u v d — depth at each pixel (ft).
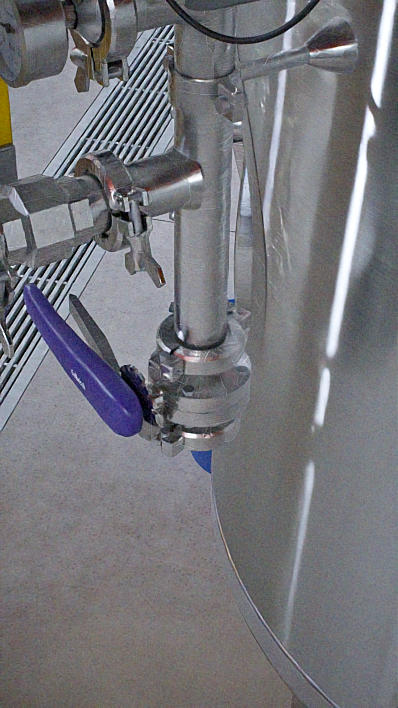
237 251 3.739
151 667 7.110
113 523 7.948
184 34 2.614
